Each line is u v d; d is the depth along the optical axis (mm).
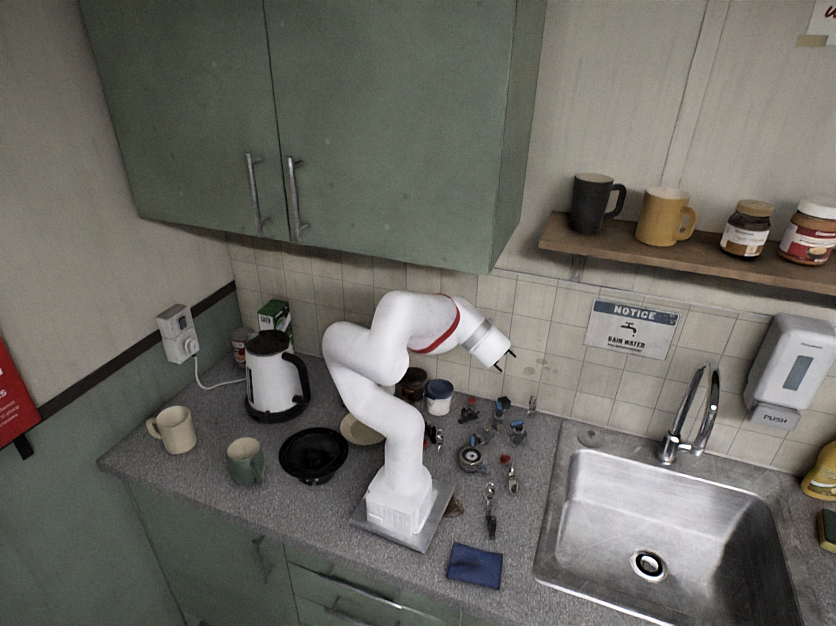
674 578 1187
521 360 1380
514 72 805
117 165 1154
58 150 1022
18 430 1020
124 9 942
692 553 1243
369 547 1065
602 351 1278
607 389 1327
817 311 1056
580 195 993
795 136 924
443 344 1033
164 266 1347
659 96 972
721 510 1242
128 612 1474
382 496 1069
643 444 1328
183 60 950
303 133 936
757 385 1090
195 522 1313
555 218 1105
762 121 931
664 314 1170
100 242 1154
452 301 968
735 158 976
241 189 1051
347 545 1069
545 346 1331
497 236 951
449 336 987
